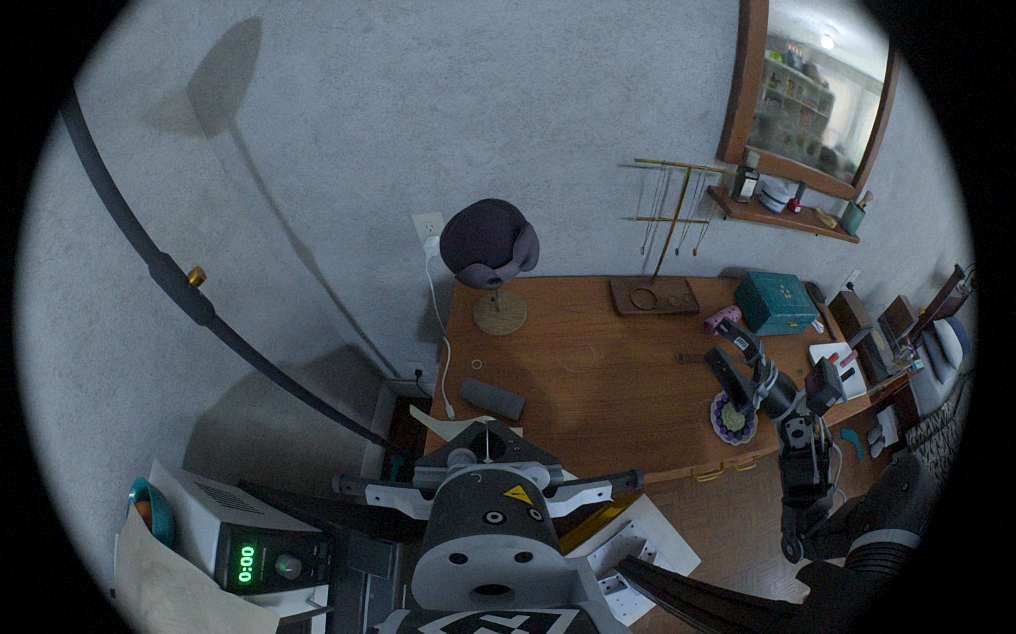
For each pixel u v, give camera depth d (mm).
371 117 407
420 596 64
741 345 320
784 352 453
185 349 384
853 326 405
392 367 1211
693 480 972
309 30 251
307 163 472
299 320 799
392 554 349
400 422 1360
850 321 419
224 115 337
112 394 179
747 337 310
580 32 278
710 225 522
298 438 735
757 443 357
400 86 364
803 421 203
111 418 165
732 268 608
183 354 378
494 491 98
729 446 372
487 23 280
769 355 460
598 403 477
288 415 709
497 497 94
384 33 284
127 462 173
